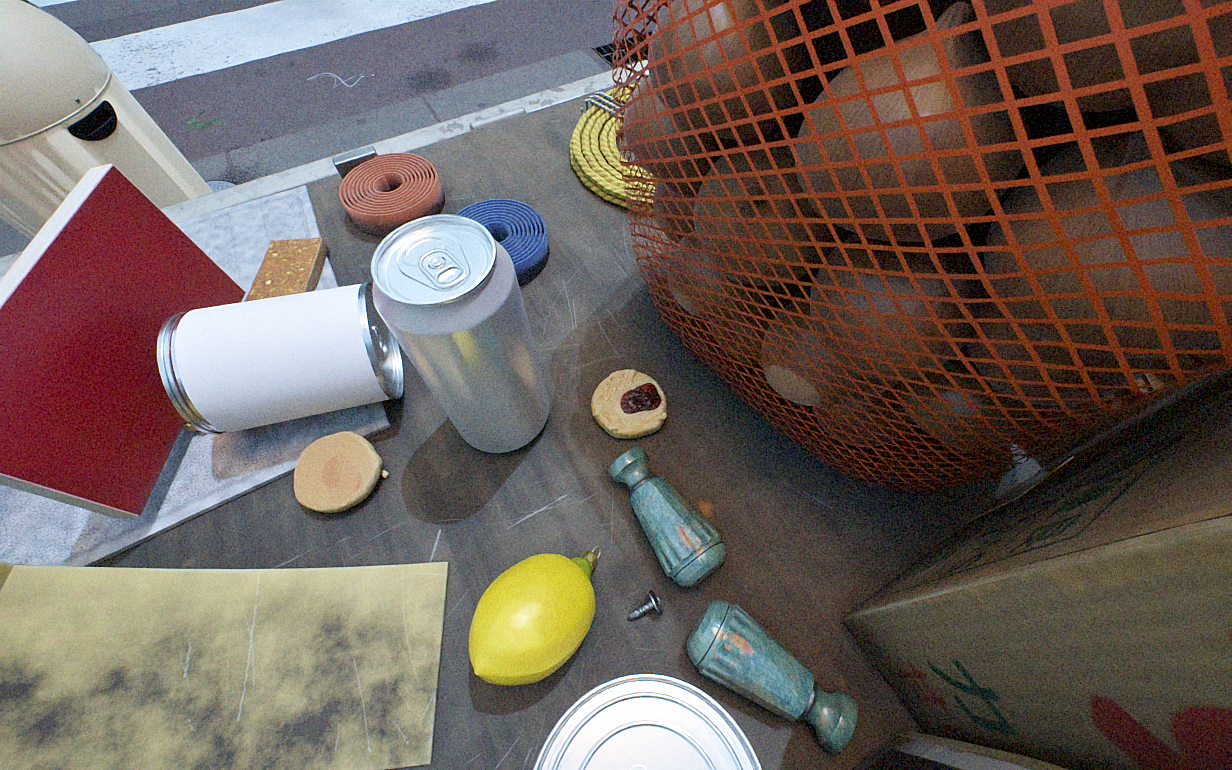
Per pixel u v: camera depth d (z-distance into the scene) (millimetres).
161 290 317
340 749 249
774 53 180
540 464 336
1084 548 140
